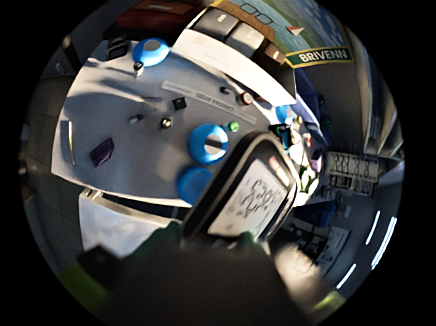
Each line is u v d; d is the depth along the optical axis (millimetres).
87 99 178
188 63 286
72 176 179
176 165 309
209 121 335
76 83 140
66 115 147
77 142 182
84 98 171
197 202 96
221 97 344
